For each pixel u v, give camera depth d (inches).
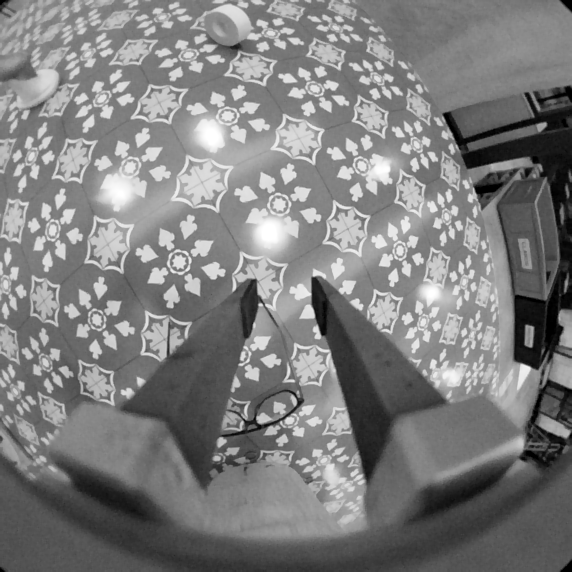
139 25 7.03
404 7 9.99
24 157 6.90
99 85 7.57
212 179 10.31
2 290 7.59
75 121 7.66
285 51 9.86
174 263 10.44
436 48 12.85
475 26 7.07
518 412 114.18
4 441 6.85
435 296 14.65
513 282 27.17
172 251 10.34
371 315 13.40
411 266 13.71
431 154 13.17
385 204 12.68
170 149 9.55
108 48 6.94
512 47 5.60
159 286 10.40
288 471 12.91
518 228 22.04
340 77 10.90
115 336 10.09
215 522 8.16
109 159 8.78
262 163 10.75
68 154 7.98
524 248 22.34
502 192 24.21
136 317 10.28
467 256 15.19
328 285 3.59
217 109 9.74
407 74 11.94
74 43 5.75
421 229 13.58
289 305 12.08
